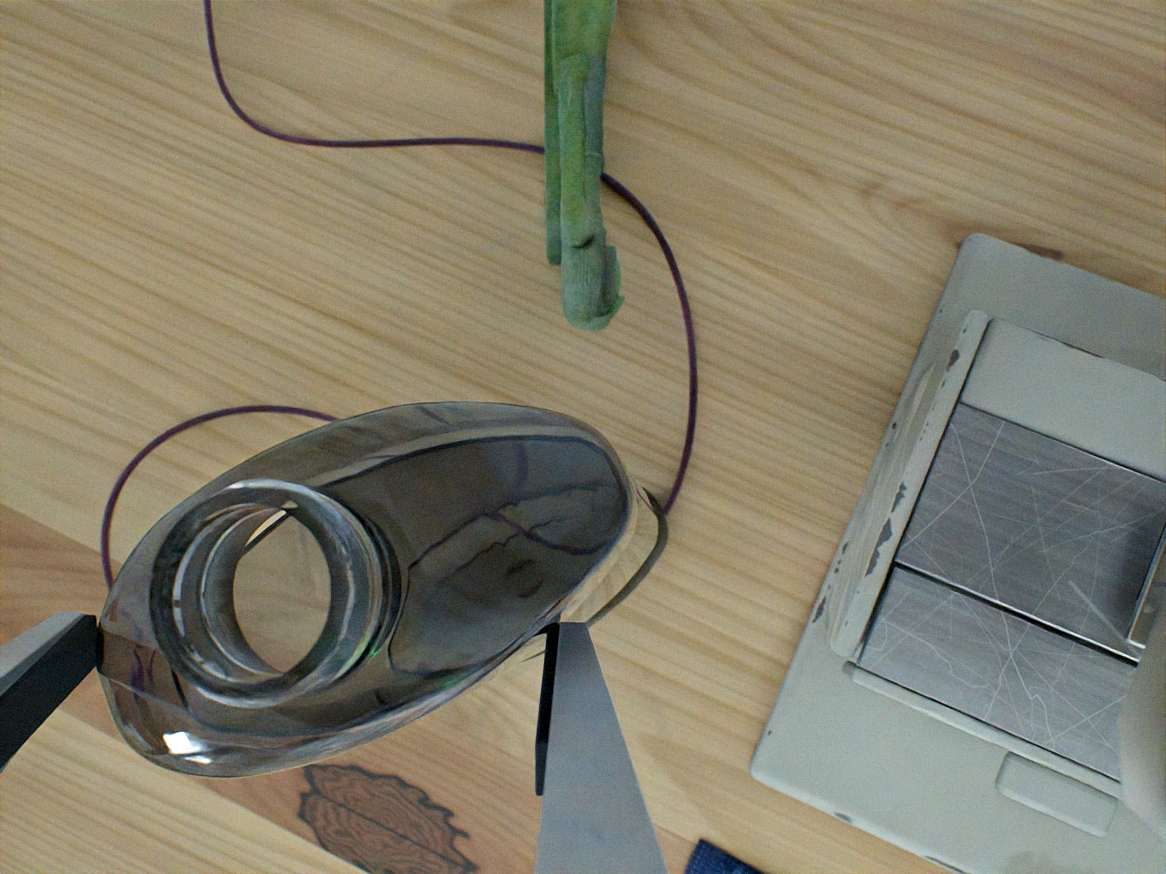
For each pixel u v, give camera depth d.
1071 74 0.302
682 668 0.293
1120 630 0.210
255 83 0.338
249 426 0.321
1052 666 0.211
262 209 0.331
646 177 0.315
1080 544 0.213
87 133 0.344
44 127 0.347
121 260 0.336
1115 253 0.293
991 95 0.305
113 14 0.350
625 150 0.318
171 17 0.346
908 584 0.217
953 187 0.302
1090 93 0.301
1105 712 0.208
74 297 0.336
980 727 0.211
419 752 0.300
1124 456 0.214
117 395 0.329
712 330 0.306
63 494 0.327
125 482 0.324
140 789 0.310
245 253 0.330
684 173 0.314
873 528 0.232
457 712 0.300
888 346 0.298
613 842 0.102
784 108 0.313
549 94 0.304
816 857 0.281
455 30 0.331
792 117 0.312
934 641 0.214
